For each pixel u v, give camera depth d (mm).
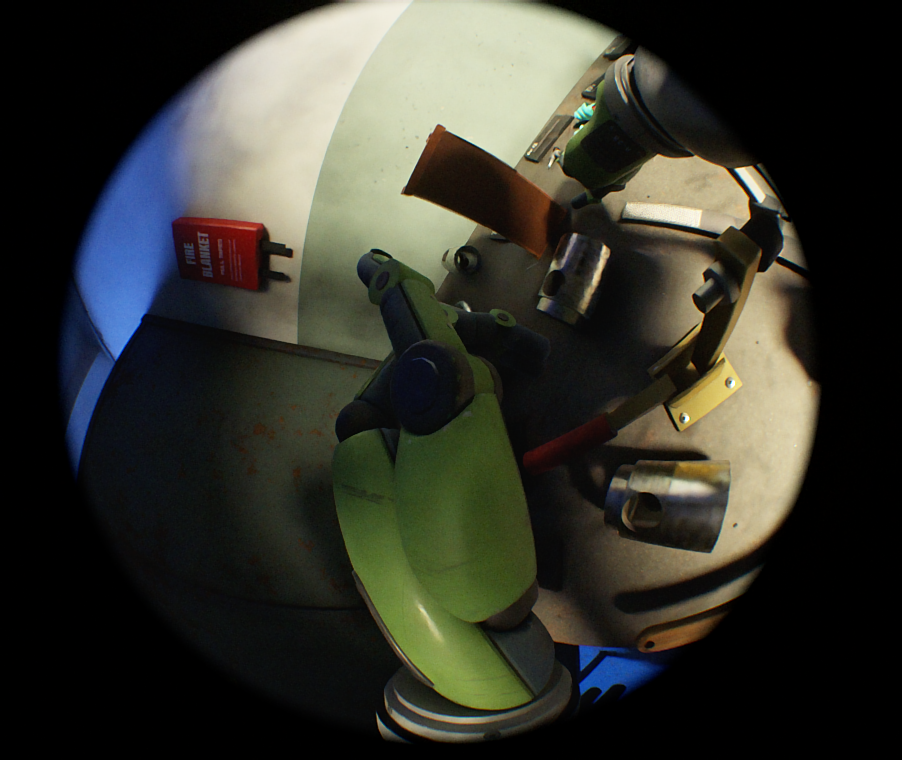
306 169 294
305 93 158
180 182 172
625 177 98
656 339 127
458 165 172
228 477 361
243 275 405
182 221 232
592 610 93
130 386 260
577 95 158
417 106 233
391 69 157
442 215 434
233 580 213
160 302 374
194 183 198
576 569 131
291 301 544
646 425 125
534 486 210
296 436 522
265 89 113
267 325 588
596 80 103
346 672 159
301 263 464
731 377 65
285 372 612
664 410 114
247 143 196
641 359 138
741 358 60
